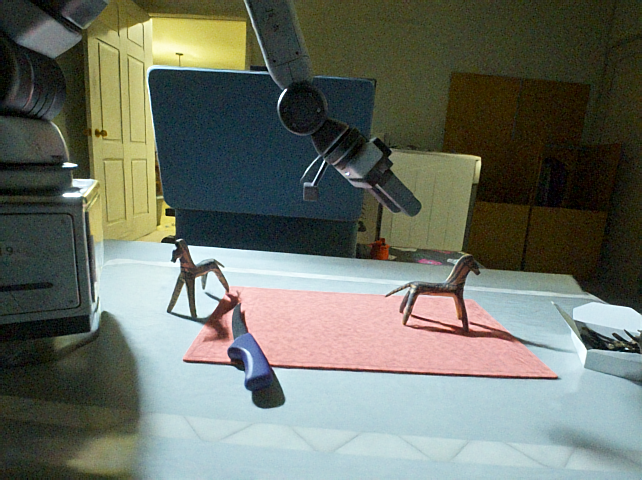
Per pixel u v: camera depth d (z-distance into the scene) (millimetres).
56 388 450
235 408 443
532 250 2963
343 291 875
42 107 471
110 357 528
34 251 431
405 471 368
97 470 340
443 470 372
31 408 411
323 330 653
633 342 610
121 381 476
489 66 3225
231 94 1007
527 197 2947
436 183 1930
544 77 3227
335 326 672
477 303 858
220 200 1153
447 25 3162
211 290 819
